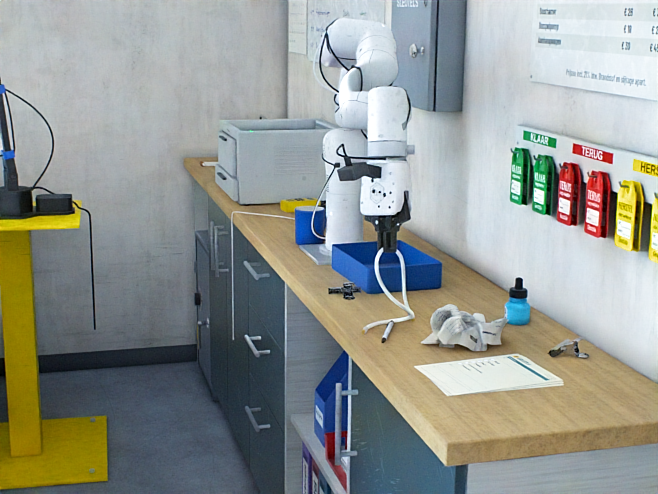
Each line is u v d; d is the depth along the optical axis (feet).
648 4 5.662
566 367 5.995
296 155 10.744
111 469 11.383
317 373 8.763
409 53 8.596
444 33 8.142
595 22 6.216
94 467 11.334
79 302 14.254
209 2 13.812
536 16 6.956
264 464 9.839
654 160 5.617
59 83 13.545
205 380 13.942
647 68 5.702
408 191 6.423
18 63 13.358
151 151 14.051
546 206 6.812
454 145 8.521
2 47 13.265
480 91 7.956
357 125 6.693
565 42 6.586
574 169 6.479
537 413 5.306
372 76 7.025
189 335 14.770
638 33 5.772
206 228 14.353
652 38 5.641
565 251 6.756
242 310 10.599
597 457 5.214
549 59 6.806
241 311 10.660
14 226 10.483
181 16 13.758
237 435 11.293
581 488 5.231
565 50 6.591
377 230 6.542
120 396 13.513
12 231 11.014
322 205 10.223
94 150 13.852
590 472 5.223
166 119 14.008
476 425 5.145
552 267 6.944
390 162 6.402
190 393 13.645
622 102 5.997
